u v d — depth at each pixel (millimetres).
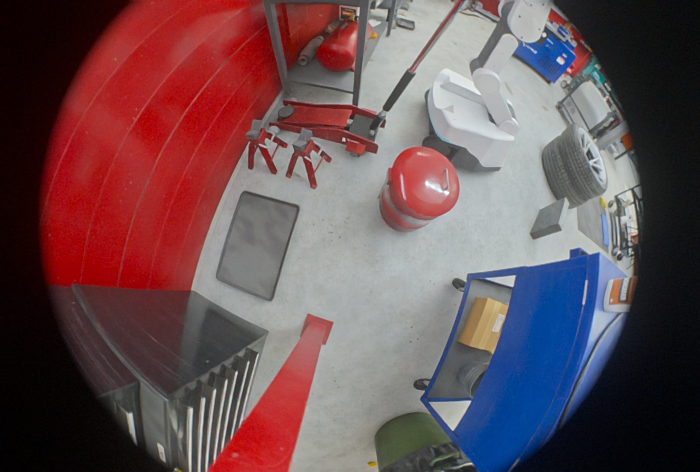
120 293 425
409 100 1457
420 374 1019
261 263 1167
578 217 1266
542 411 202
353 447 866
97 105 267
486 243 1209
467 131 983
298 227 1221
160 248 792
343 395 989
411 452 550
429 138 1194
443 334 1080
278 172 1298
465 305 958
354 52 1076
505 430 266
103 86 256
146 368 242
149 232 699
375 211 1248
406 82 803
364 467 799
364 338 1082
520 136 1445
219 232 1207
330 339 1079
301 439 881
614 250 1107
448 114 986
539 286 463
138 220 617
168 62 466
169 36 392
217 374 438
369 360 1049
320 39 1309
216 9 496
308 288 1145
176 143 726
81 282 318
